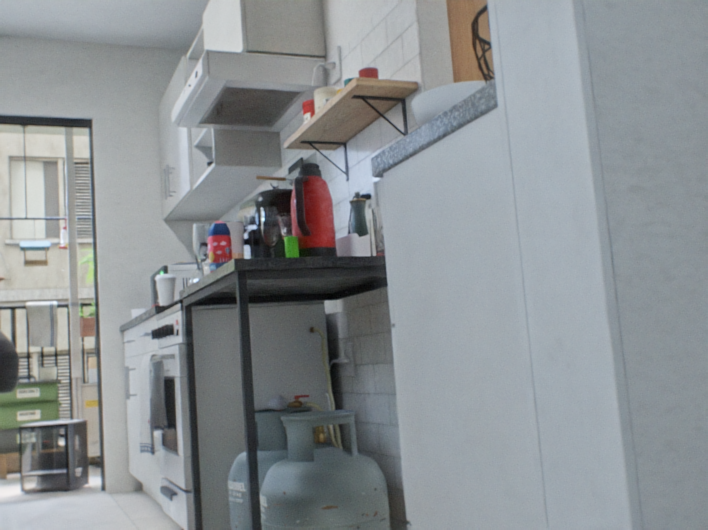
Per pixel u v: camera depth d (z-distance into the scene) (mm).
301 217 2113
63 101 4468
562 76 623
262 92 3041
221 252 2419
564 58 620
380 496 2158
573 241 615
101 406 4358
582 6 615
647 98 627
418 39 2337
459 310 907
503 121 700
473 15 2441
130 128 4590
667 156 627
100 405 4357
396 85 2308
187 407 2725
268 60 2942
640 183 612
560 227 629
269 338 2865
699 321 615
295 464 2164
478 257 867
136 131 4600
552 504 647
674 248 616
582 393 609
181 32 4534
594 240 593
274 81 2939
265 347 2854
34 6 4090
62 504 4022
